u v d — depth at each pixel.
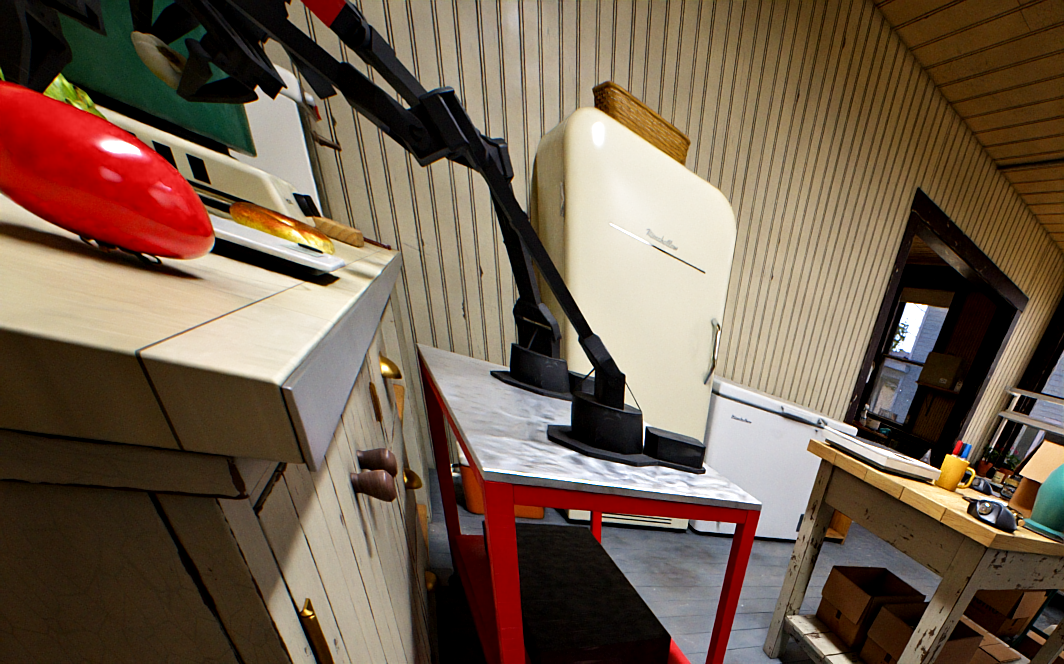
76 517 0.170
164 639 0.204
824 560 3.038
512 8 1.569
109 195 0.215
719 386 2.184
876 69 2.244
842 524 3.487
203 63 0.505
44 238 0.224
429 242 1.783
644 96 1.867
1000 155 2.783
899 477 1.223
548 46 1.659
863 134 2.382
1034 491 1.344
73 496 0.167
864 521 1.271
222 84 0.535
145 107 0.612
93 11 0.379
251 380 0.162
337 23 0.559
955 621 1.120
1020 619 2.424
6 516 0.161
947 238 2.996
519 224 0.593
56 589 0.178
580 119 1.413
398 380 1.490
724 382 2.183
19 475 0.151
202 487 0.176
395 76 0.625
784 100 2.121
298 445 0.179
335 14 0.549
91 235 0.223
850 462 1.225
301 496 0.289
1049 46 1.968
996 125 2.549
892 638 1.402
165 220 0.231
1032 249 3.461
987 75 2.238
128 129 0.606
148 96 0.609
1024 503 1.371
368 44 0.583
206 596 0.204
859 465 1.200
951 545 1.056
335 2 0.541
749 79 2.013
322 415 0.207
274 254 0.359
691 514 0.781
